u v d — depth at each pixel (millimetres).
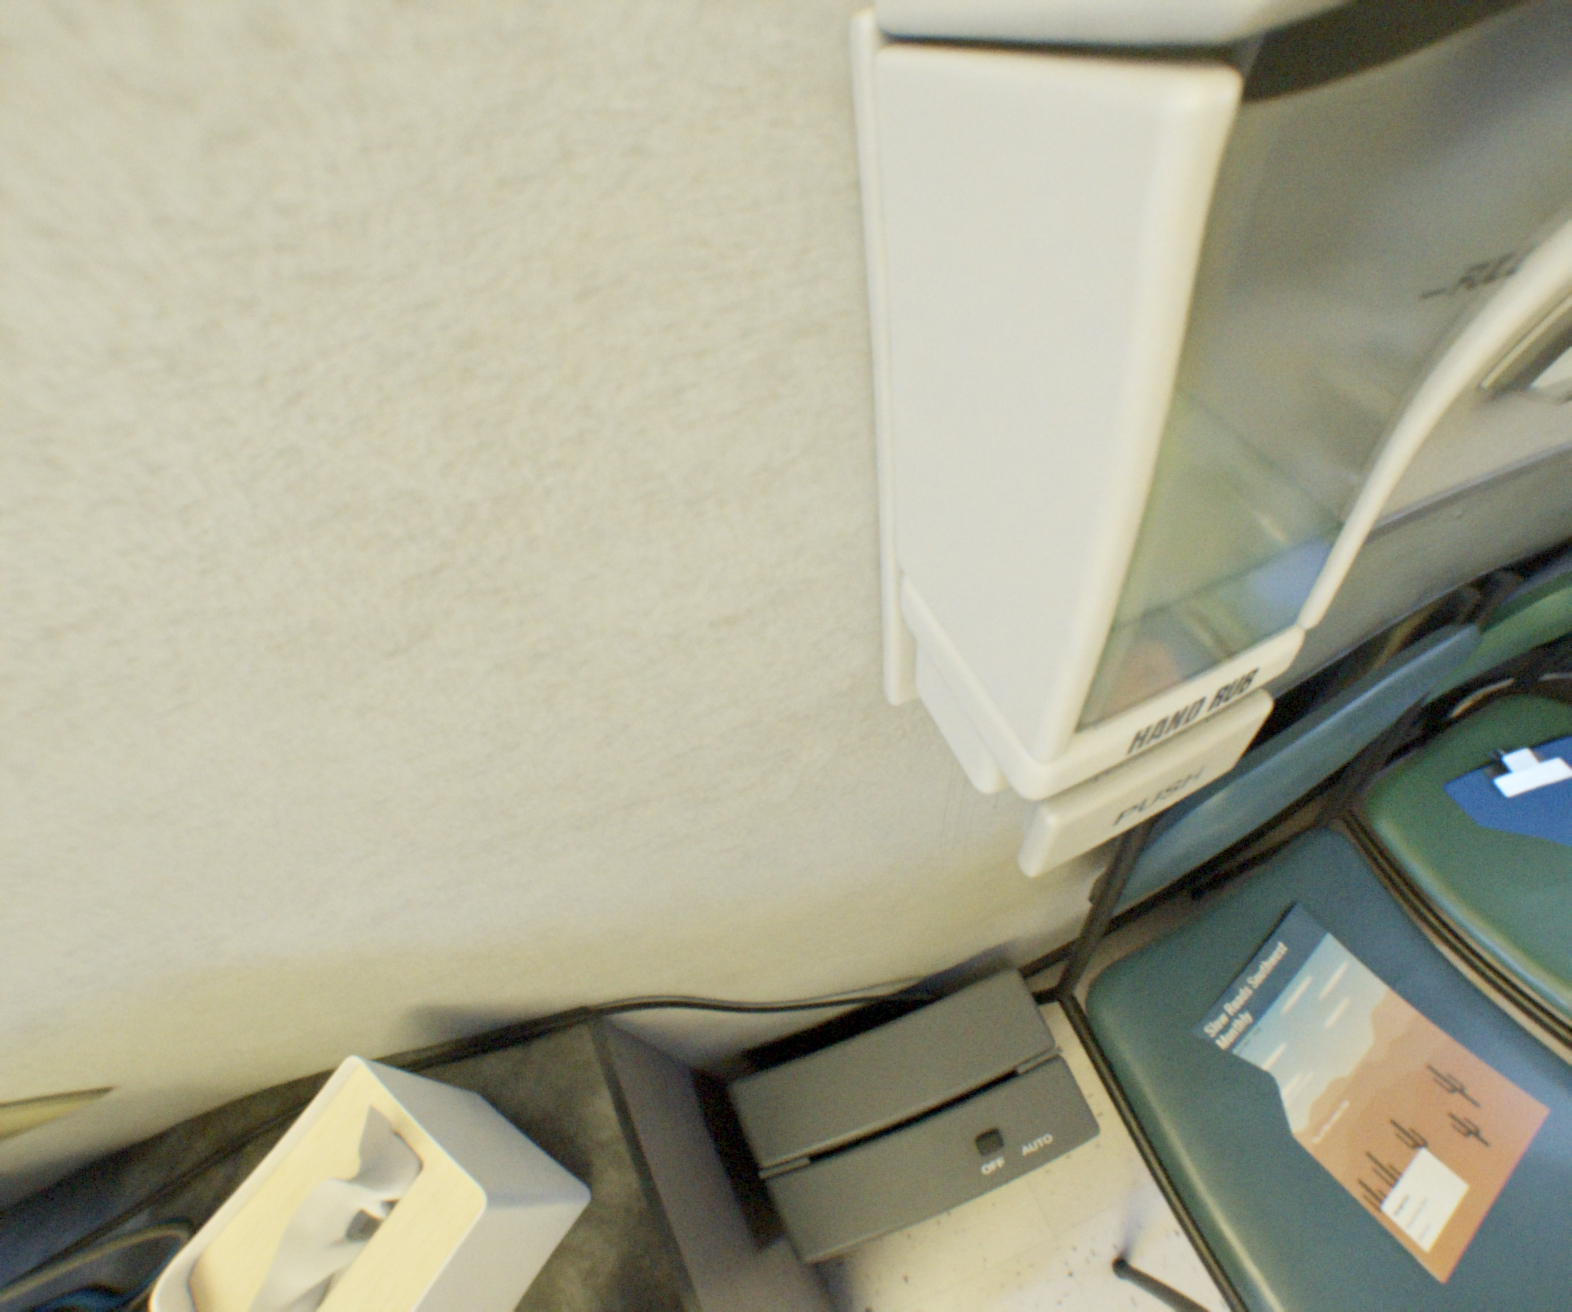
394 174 115
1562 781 716
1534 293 117
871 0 120
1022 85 87
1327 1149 531
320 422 148
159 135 100
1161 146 71
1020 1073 674
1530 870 662
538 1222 339
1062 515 136
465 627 216
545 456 185
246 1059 399
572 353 166
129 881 230
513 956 399
